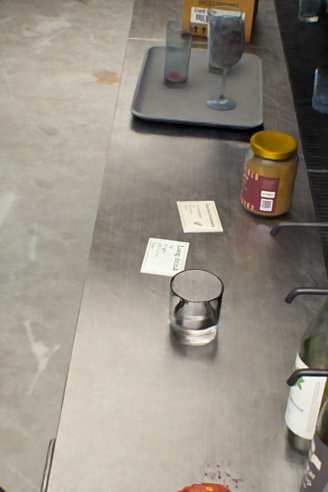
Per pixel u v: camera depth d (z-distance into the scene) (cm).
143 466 116.5
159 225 163.6
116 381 129.3
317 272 154.2
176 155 185.7
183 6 259.1
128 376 130.3
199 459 118.0
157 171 179.8
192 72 219.9
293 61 229.6
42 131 378.9
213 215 166.9
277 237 162.5
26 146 367.4
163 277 150.6
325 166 184.9
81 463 116.3
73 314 280.0
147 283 148.9
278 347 137.4
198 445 120.0
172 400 126.7
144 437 120.6
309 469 106.8
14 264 299.9
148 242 158.6
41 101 402.4
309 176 181.1
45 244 310.5
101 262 153.1
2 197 334.1
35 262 301.5
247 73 221.3
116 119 197.7
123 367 131.8
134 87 211.9
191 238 160.7
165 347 136.0
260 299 147.1
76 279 294.9
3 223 319.8
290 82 218.7
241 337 138.9
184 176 178.7
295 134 196.4
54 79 422.4
